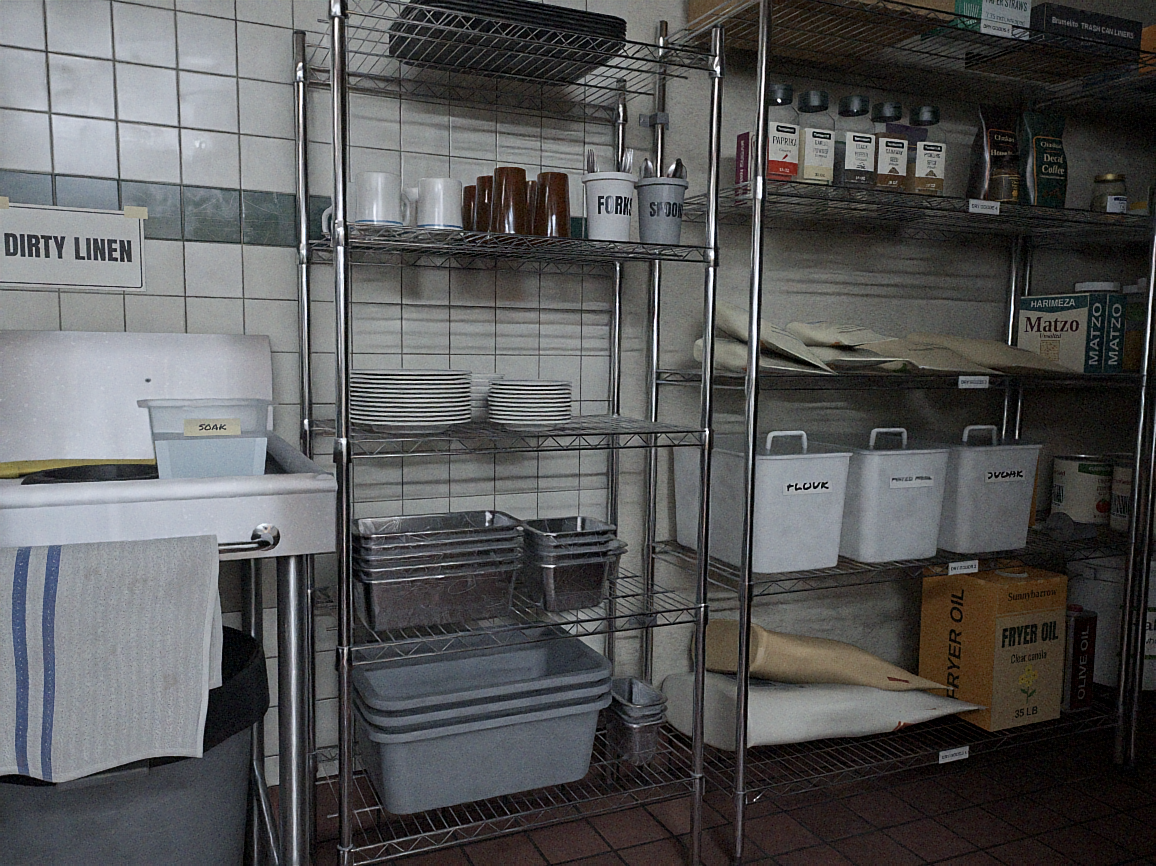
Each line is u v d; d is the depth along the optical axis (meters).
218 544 1.151
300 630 1.299
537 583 1.841
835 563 2.069
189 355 1.827
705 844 2.087
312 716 2.002
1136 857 2.079
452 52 1.800
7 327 1.738
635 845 2.078
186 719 1.148
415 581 1.696
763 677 2.199
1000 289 2.757
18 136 1.718
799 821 2.196
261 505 1.219
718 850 2.064
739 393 2.417
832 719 2.115
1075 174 2.836
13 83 1.708
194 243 1.853
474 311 2.102
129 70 1.780
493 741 1.797
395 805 1.747
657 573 2.366
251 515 1.215
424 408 1.660
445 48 1.776
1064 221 2.204
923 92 2.569
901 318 2.615
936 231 2.636
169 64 1.806
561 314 2.190
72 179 1.758
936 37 2.166
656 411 2.273
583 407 2.236
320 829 2.071
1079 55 2.294
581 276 2.202
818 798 2.309
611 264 2.207
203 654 1.139
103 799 1.316
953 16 2.059
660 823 2.175
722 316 2.131
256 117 1.878
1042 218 2.172
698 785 1.930
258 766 1.862
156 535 1.171
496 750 1.804
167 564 1.113
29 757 1.081
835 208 2.194
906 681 2.272
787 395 2.480
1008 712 2.332
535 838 2.101
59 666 1.065
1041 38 2.201
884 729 2.219
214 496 1.193
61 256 1.761
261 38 1.868
